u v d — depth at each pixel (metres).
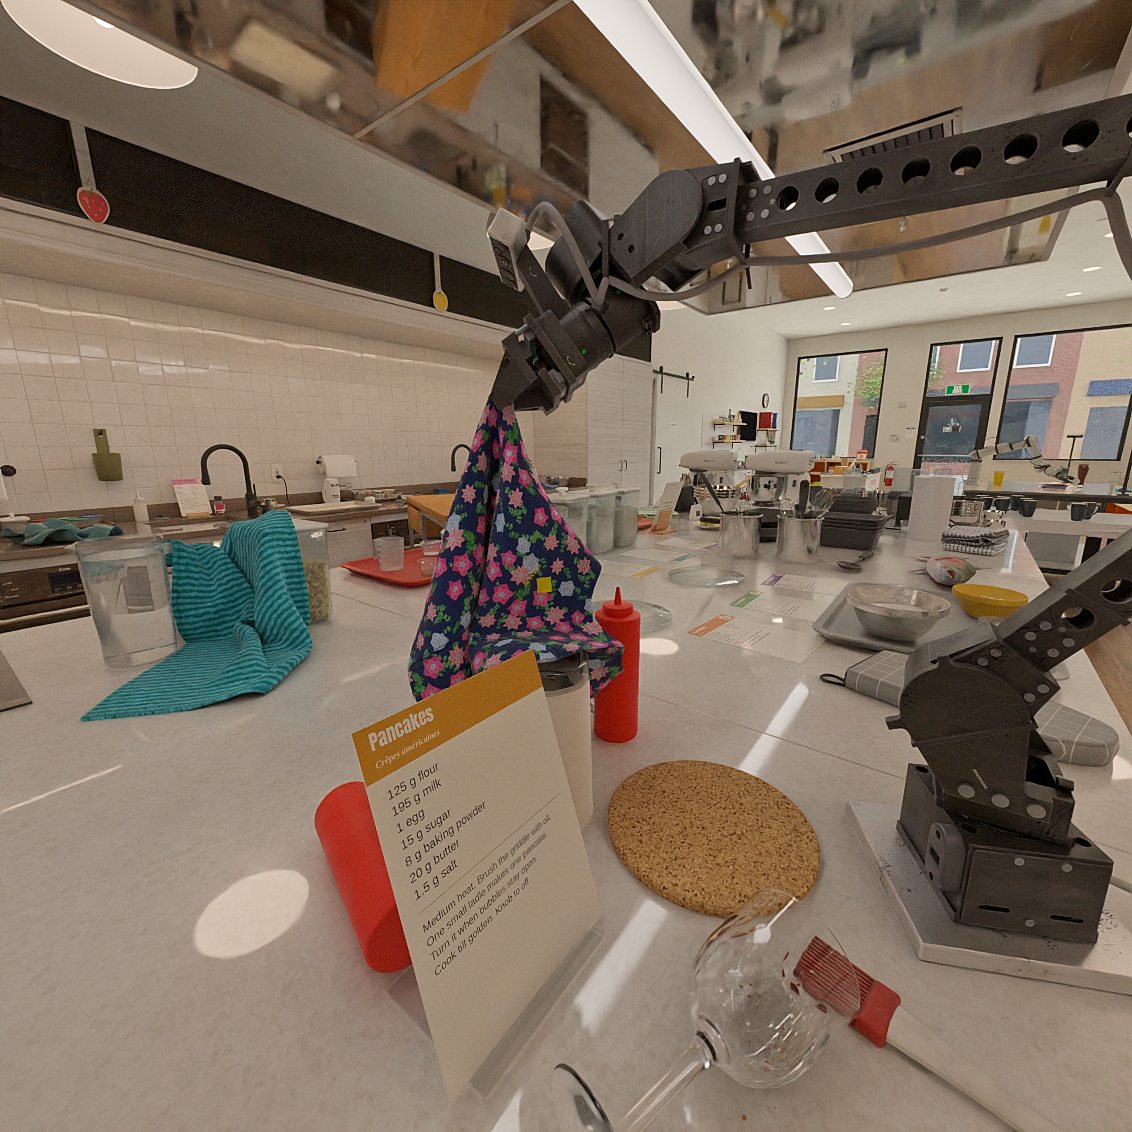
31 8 1.386
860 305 8.675
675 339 7.300
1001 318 9.377
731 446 9.549
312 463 3.466
